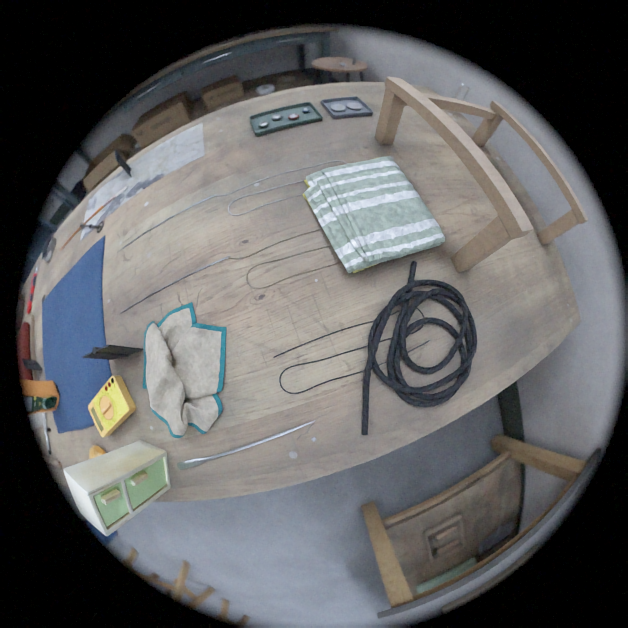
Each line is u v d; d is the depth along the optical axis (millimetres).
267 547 1004
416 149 399
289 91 429
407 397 332
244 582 943
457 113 431
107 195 391
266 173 385
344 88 432
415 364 337
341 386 342
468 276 364
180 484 318
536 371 775
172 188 385
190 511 1024
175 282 359
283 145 395
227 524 1021
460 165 397
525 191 398
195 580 913
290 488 1062
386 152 395
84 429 321
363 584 955
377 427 335
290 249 366
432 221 340
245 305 355
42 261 376
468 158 218
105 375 335
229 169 388
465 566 738
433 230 336
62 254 374
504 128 434
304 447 331
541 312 358
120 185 393
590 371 442
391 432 334
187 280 360
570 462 461
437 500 869
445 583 347
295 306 355
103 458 208
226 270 362
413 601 296
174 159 396
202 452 327
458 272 361
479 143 400
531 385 821
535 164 414
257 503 1047
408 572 797
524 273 367
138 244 369
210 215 374
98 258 363
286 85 1185
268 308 355
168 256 365
